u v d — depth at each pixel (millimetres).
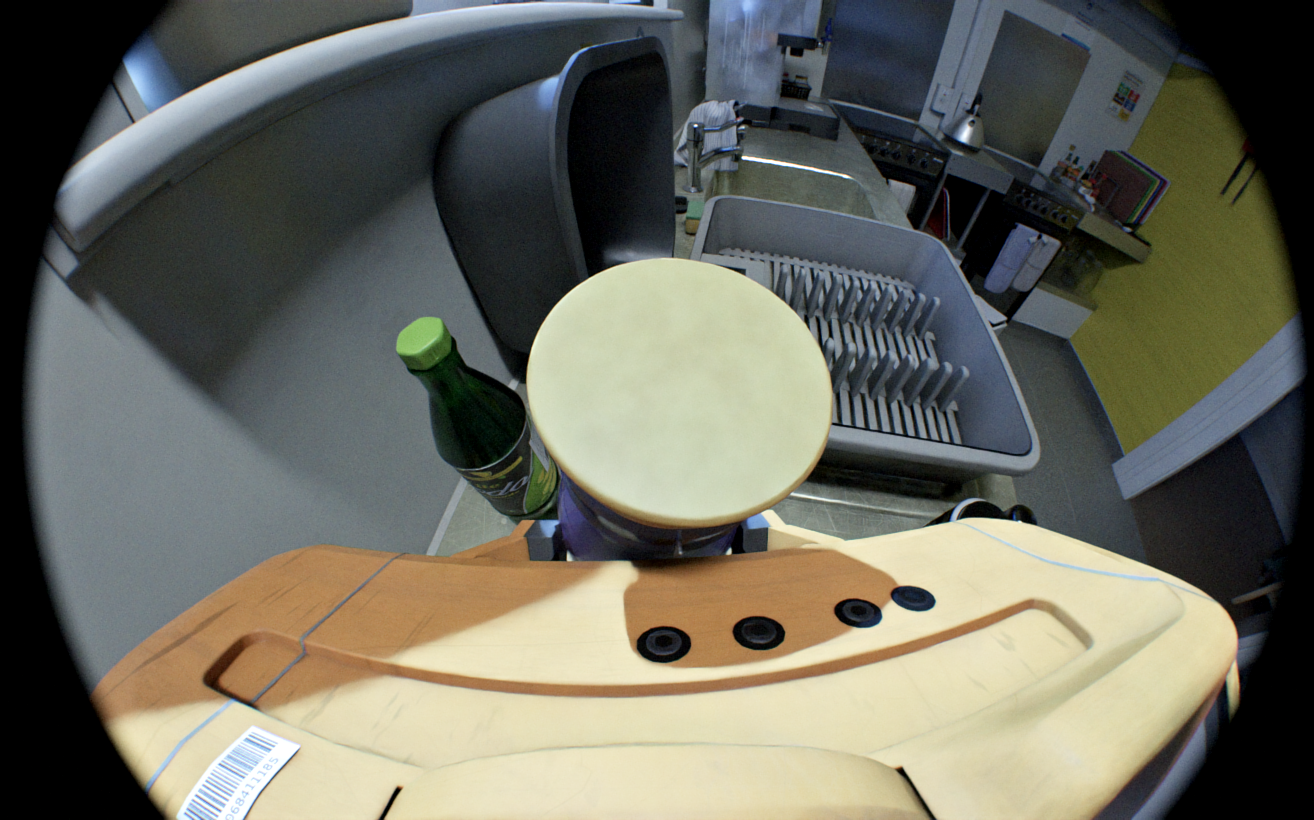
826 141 1044
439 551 316
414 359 152
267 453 151
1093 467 1301
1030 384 1618
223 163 91
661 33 641
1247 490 1037
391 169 196
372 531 241
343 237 177
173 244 81
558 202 196
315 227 156
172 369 92
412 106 191
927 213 1533
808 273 547
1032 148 1366
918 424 385
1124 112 922
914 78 1363
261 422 146
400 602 56
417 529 296
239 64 70
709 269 68
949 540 72
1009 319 1747
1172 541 998
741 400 55
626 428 51
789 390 57
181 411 99
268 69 76
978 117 1200
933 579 59
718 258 427
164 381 89
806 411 56
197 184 83
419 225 239
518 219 231
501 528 332
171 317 88
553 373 54
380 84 159
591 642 51
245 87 71
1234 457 1220
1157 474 994
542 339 57
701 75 1203
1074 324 1631
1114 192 1128
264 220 124
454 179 223
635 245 529
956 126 1277
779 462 51
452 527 330
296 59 85
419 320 162
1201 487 1136
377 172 186
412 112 193
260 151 107
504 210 228
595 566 75
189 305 96
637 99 368
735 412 54
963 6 975
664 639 51
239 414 132
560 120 172
